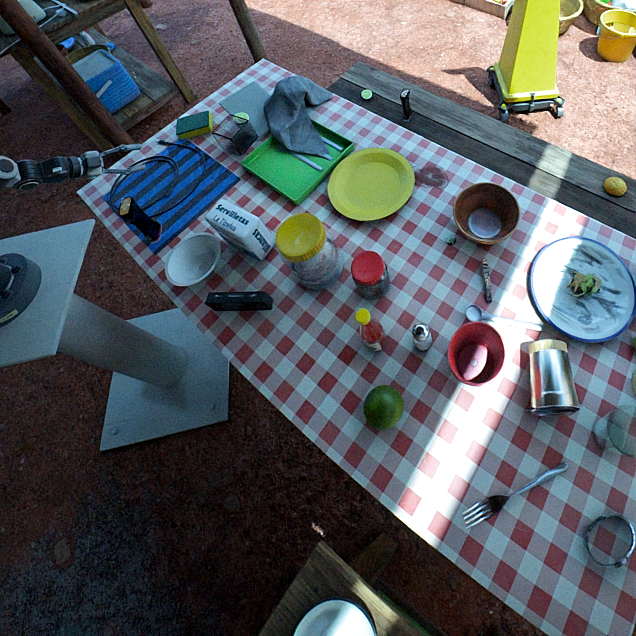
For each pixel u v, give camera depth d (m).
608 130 2.143
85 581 0.906
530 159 1.469
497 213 0.970
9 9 1.353
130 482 1.089
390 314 0.811
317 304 0.826
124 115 2.056
